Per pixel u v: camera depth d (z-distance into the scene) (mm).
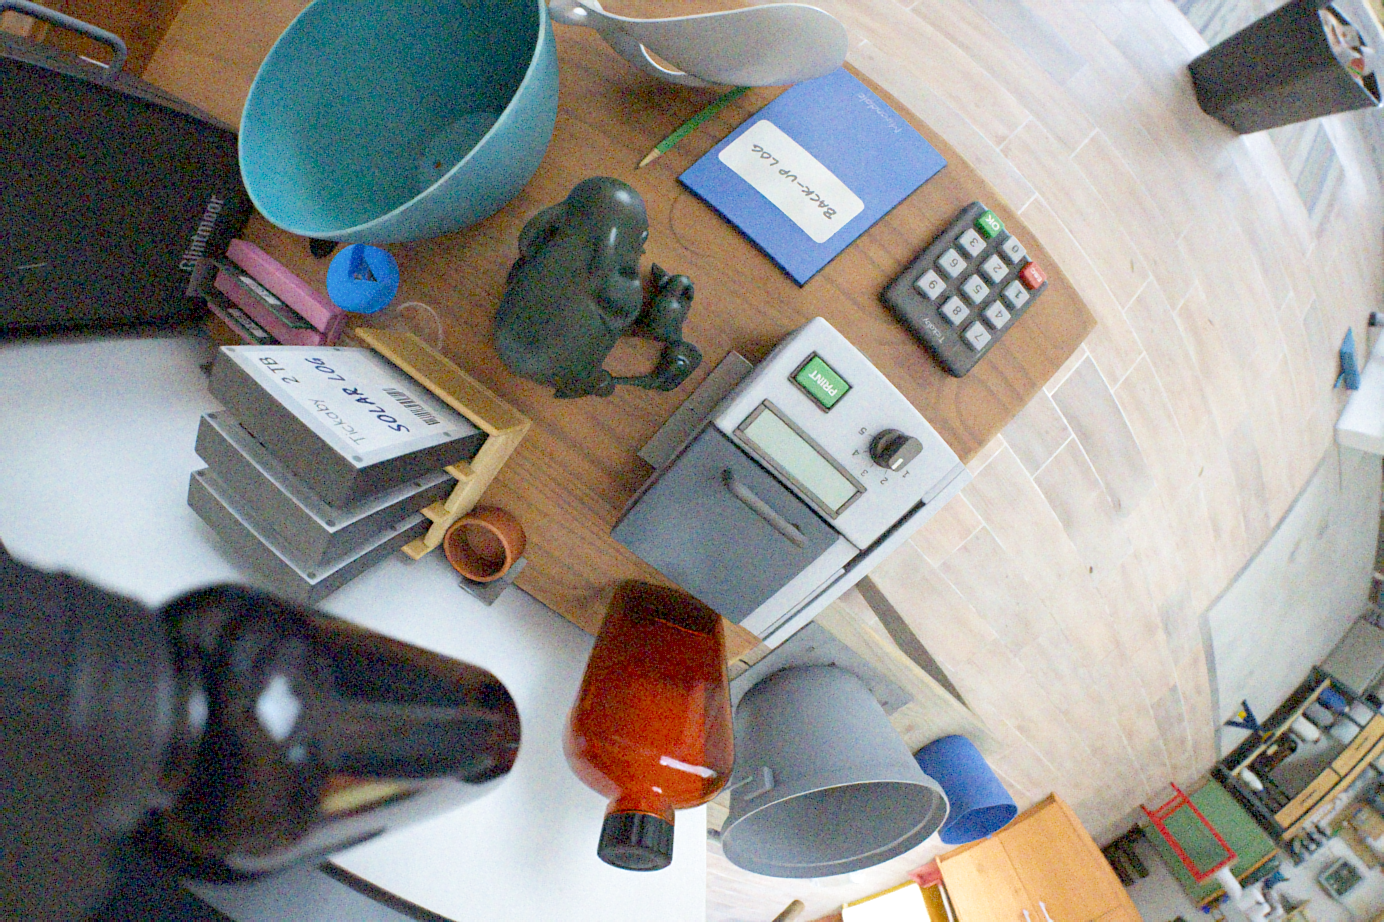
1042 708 1278
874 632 456
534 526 320
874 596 1000
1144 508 930
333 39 107
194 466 195
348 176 181
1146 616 1078
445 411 228
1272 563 909
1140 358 766
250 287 221
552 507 313
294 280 242
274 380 138
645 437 286
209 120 137
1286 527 837
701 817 267
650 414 279
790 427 203
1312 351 553
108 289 152
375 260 234
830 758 320
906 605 1138
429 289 254
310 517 153
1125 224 625
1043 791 1517
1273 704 1242
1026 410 884
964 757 464
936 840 1703
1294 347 580
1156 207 574
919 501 216
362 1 93
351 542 180
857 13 516
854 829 394
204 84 160
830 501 217
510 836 178
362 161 183
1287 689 1185
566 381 196
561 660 314
